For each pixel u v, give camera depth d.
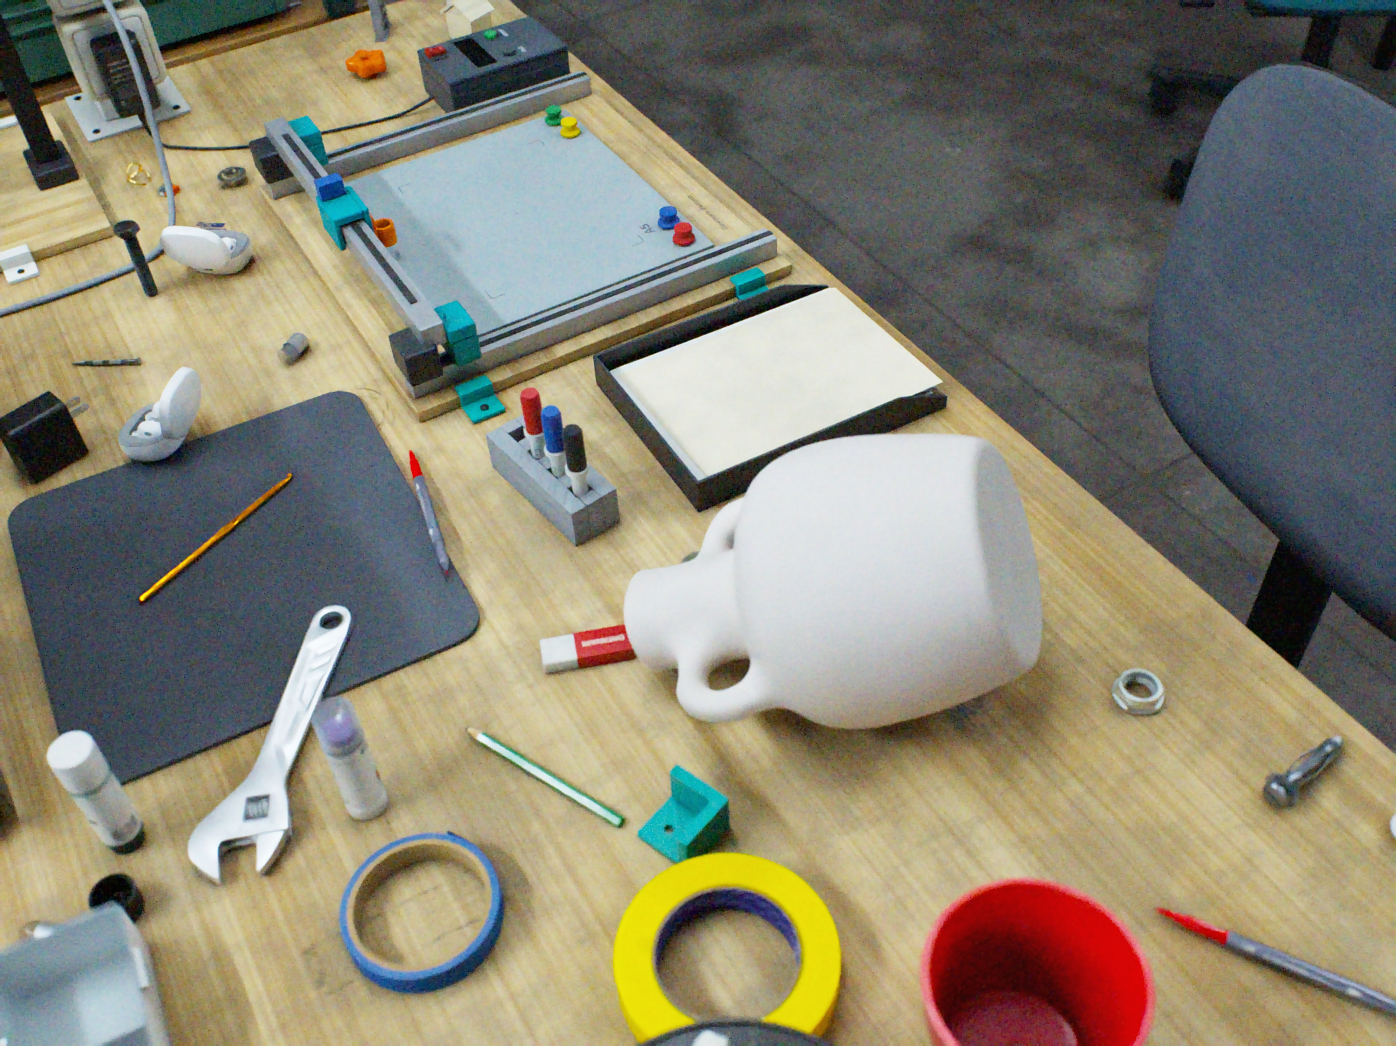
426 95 1.446
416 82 1.467
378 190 1.285
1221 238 1.083
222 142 1.398
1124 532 0.959
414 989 0.742
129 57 1.229
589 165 1.298
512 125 1.370
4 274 1.250
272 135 1.250
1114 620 0.904
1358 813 0.795
